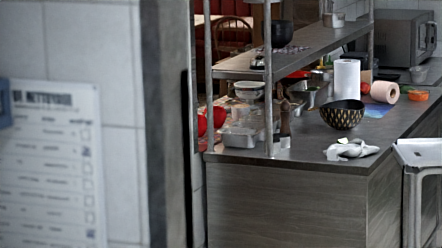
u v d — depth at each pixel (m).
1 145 2.166
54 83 2.086
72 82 2.078
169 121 2.049
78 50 2.056
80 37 2.048
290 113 4.596
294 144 4.244
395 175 4.505
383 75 5.657
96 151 2.087
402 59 5.852
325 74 5.097
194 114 4.081
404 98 5.102
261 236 4.132
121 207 2.103
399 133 4.405
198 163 4.155
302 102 4.767
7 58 2.120
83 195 2.122
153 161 2.050
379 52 5.890
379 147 4.180
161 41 1.992
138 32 2.000
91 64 2.053
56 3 2.050
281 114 4.282
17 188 2.176
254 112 4.569
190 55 4.012
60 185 2.136
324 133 4.421
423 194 5.006
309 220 4.041
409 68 5.548
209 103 4.094
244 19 9.143
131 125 2.052
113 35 2.021
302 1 5.534
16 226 2.199
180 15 2.064
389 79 5.589
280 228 4.094
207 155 4.131
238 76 4.024
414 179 4.116
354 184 3.940
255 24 5.759
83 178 2.112
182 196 2.132
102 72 2.048
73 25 2.048
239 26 8.718
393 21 5.821
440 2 6.222
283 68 4.097
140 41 2.003
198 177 4.165
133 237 2.109
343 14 5.223
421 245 5.046
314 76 5.121
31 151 2.143
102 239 2.130
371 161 3.975
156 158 2.046
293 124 4.590
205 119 4.358
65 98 2.085
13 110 2.136
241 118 4.434
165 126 2.034
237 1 9.755
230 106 4.953
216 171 4.139
